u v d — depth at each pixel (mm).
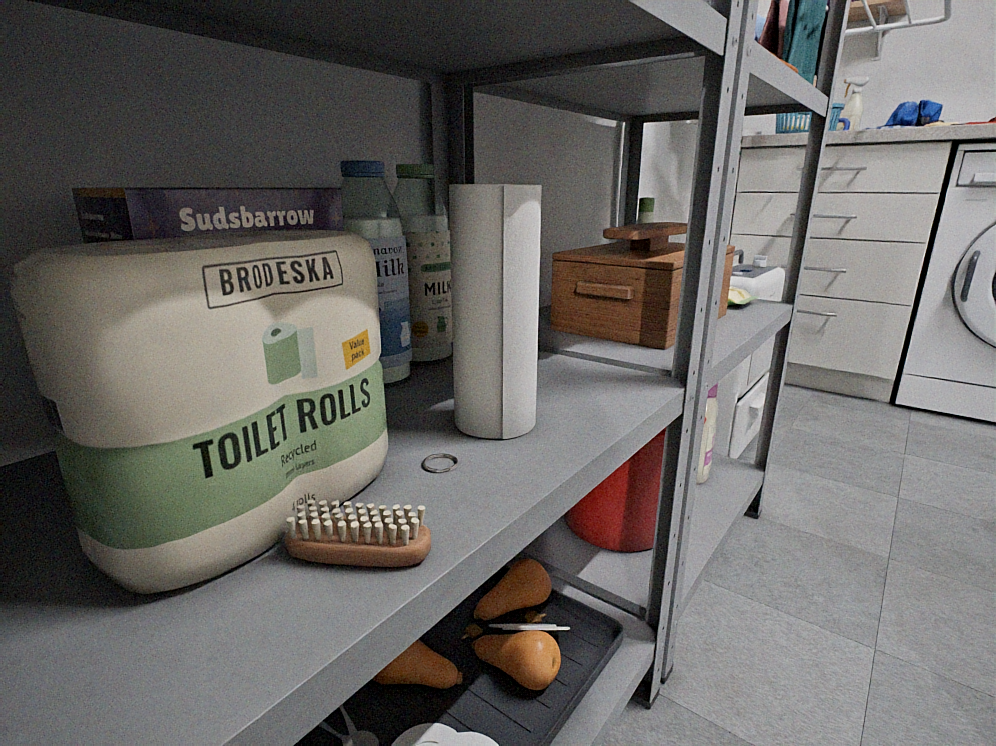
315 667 275
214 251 298
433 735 637
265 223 478
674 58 627
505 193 452
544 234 1103
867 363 1931
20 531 383
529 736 641
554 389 654
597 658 747
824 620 983
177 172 556
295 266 343
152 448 292
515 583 807
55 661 278
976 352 1761
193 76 551
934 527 1253
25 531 383
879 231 1817
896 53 2188
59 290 259
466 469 468
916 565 1127
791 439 1690
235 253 308
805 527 1252
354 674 295
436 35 589
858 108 2184
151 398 284
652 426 593
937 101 2151
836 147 1830
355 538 345
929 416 1861
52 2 440
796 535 1223
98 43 487
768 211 1999
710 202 593
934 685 855
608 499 935
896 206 1774
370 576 339
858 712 811
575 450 502
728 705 821
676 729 785
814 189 1053
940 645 929
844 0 982
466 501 421
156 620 305
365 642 297
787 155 1920
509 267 472
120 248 289
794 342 2055
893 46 2188
